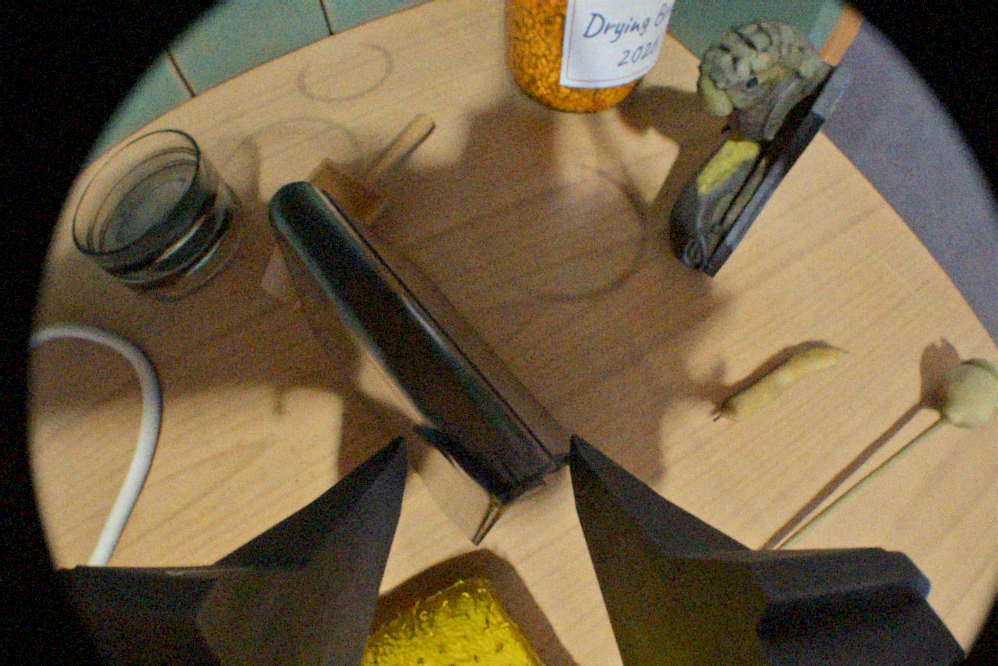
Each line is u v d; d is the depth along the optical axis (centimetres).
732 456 17.1
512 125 21.9
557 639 15.0
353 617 8.7
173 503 15.7
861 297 19.6
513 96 22.6
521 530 16.0
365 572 9.3
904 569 5.1
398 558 15.6
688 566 6.6
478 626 13.0
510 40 19.0
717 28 21.6
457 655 12.5
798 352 18.6
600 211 20.4
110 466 16.0
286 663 6.1
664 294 19.2
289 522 7.9
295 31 22.3
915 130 61.5
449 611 13.5
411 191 20.4
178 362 17.5
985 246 58.9
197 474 16.1
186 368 17.4
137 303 18.2
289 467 16.4
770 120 13.1
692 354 18.4
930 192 64.5
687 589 6.7
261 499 16.0
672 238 19.0
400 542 15.7
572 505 16.4
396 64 23.2
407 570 15.5
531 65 19.6
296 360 17.7
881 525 16.4
